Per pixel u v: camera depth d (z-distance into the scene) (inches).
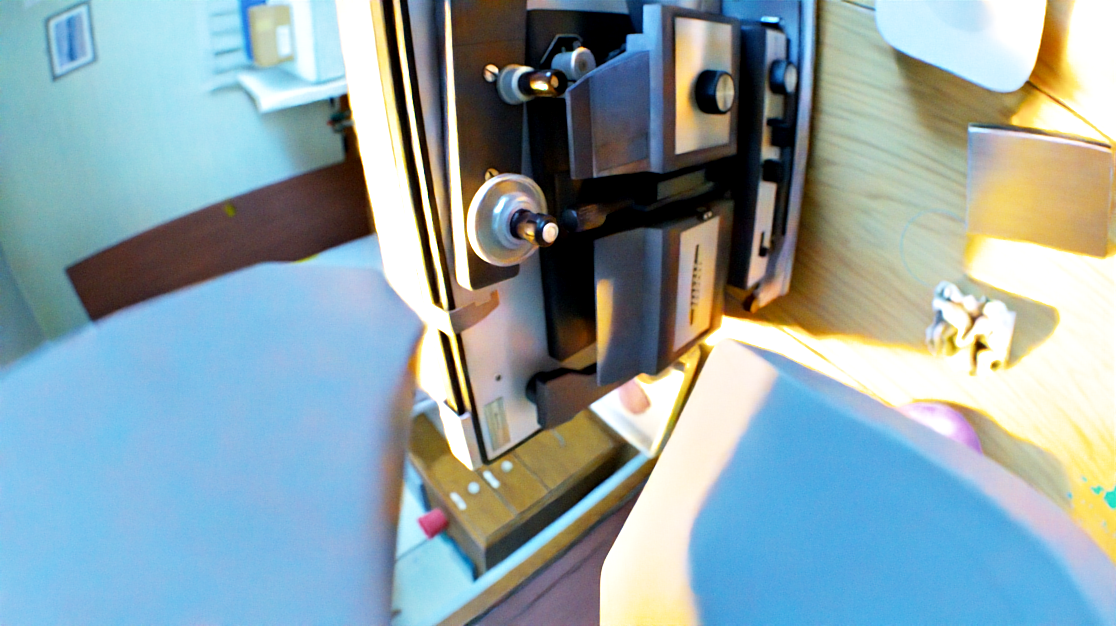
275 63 68.15
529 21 7.09
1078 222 6.11
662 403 19.45
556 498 68.65
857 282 11.53
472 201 7.02
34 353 65.86
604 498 61.95
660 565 2.79
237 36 77.33
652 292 9.20
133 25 59.61
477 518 63.20
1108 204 5.32
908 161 9.21
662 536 2.89
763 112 9.57
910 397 11.38
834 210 11.25
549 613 51.01
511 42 6.74
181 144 83.02
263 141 97.65
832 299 12.32
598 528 59.77
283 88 71.20
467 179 7.22
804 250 12.42
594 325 11.04
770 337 14.48
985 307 8.58
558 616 50.83
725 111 7.83
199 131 84.65
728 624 2.10
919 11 6.76
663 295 9.24
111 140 69.62
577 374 10.67
